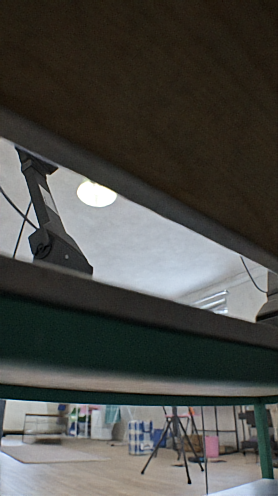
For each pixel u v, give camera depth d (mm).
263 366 184
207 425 3924
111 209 2887
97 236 3323
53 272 123
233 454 3217
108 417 5262
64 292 122
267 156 182
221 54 128
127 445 4470
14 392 483
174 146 177
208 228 242
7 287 109
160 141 174
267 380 180
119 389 525
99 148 178
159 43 125
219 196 217
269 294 719
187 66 134
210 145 176
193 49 126
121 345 129
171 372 139
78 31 120
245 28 117
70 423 6294
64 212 2935
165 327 152
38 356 107
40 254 362
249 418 1726
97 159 183
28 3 109
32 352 106
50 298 118
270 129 164
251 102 149
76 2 109
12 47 125
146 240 3391
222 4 109
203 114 157
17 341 105
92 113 157
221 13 112
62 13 113
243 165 189
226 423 3708
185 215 226
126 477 2150
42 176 549
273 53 126
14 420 5548
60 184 2579
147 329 142
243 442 3056
